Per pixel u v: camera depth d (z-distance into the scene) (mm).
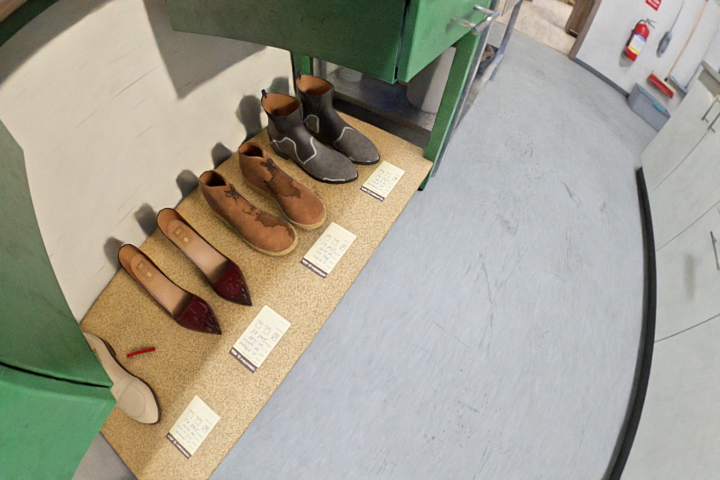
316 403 645
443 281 831
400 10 220
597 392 634
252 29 330
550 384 665
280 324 592
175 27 403
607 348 710
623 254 909
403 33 241
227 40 593
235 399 502
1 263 85
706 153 541
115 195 539
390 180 808
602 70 1871
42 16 172
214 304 604
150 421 423
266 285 636
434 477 547
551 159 1158
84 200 459
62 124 334
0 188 124
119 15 318
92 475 273
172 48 476
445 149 899
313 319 604
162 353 531
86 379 105
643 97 1539
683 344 456
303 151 761
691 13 681
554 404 632
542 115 1353
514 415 626
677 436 283
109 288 592
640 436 429
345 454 580
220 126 753
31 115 258
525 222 958
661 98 1546
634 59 1450
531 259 881
